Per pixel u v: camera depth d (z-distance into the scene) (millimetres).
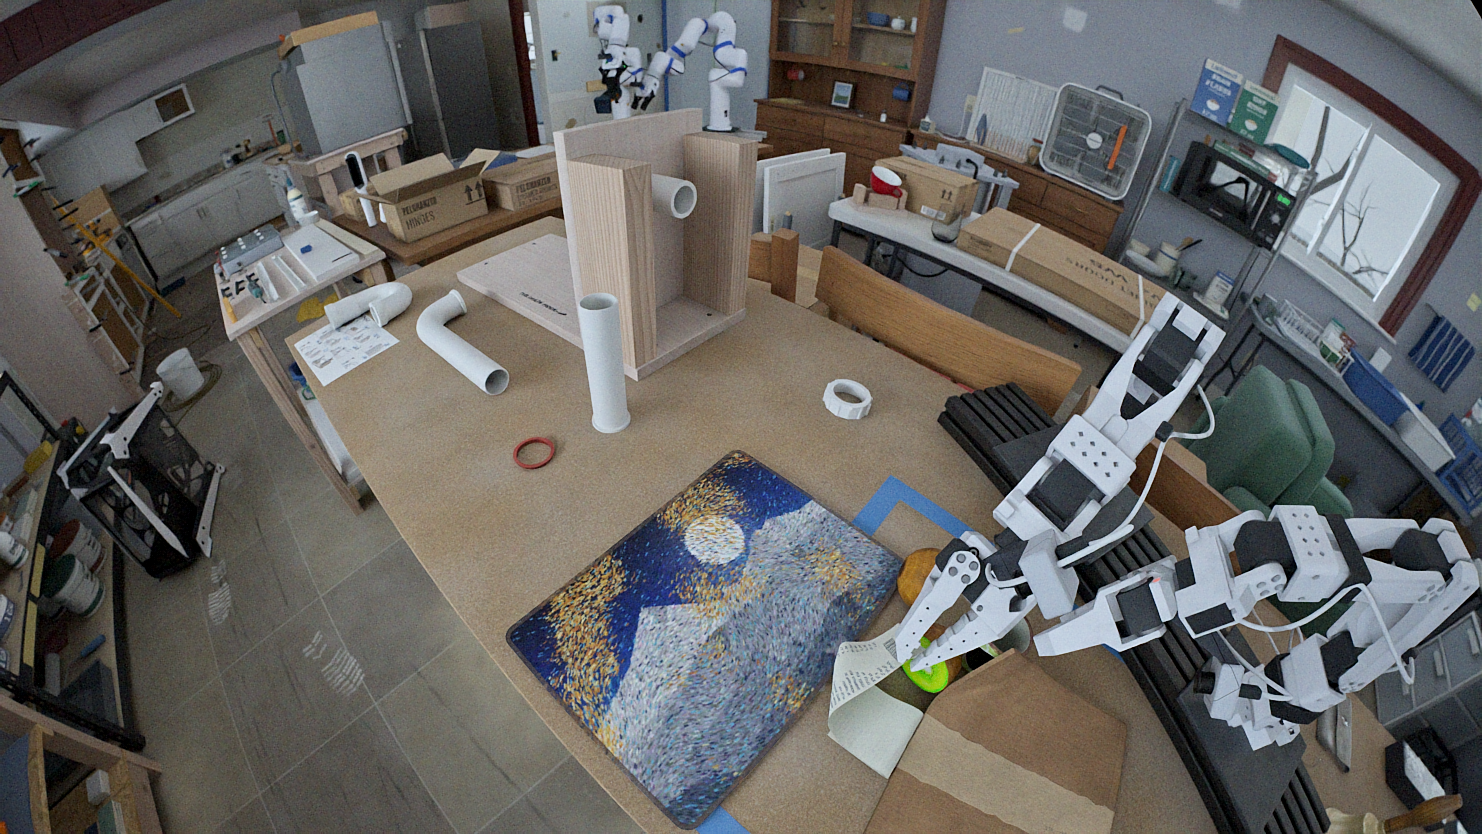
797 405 559
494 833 974
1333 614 530
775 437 526
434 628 1320
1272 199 891
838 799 299
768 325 673
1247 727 217
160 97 2797
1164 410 210
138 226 3238
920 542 431
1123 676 319
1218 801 212
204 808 939
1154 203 1619
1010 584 217
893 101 2440
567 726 346
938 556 302
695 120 510
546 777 1062
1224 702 164
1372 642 110
